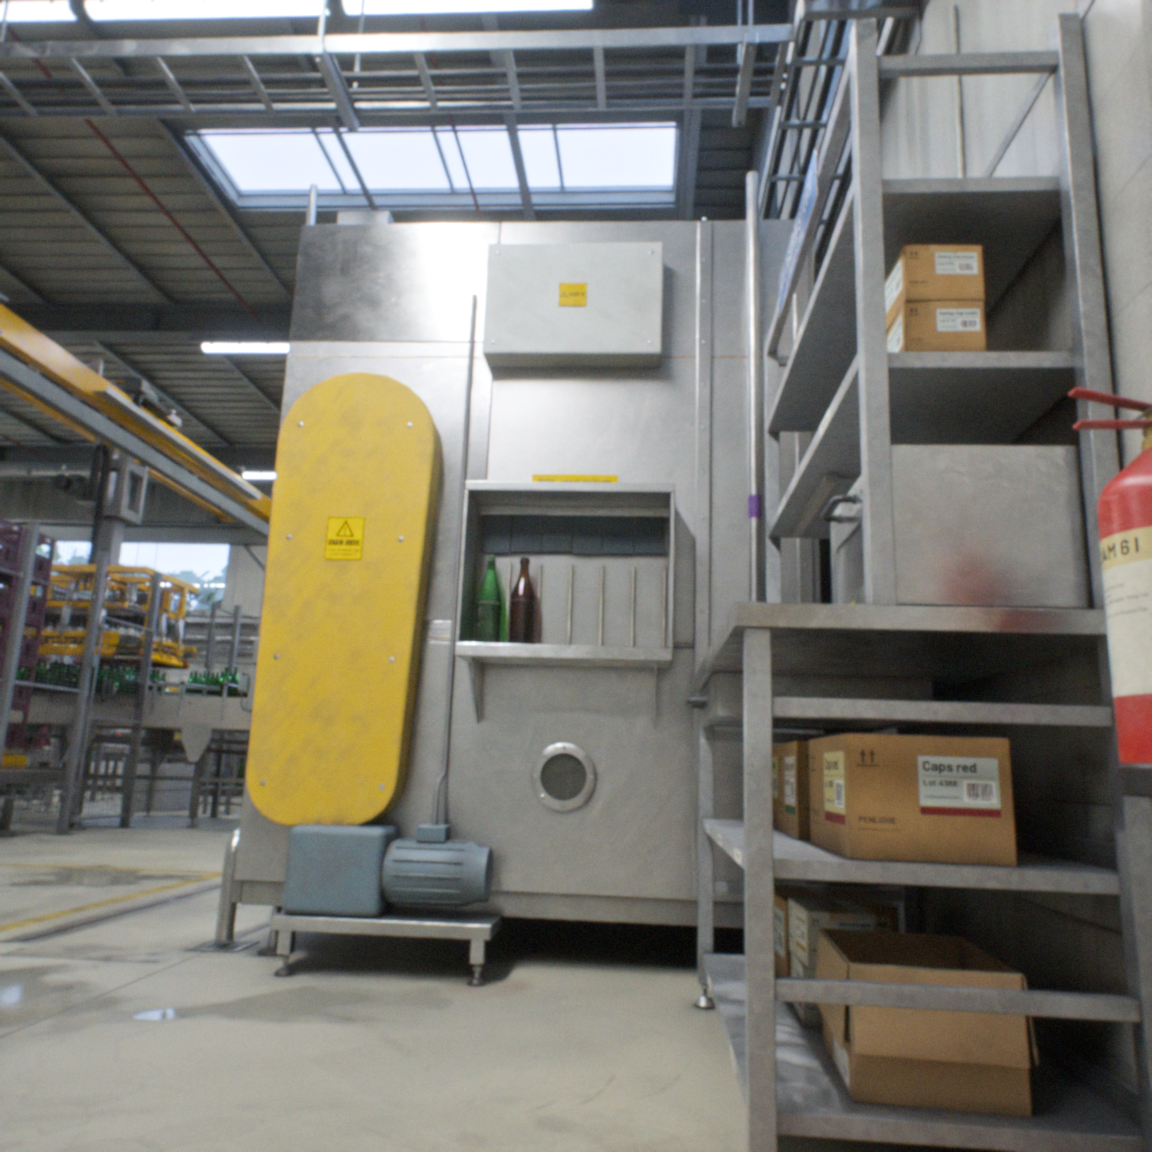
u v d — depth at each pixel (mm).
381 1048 2059
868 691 2117
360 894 2730
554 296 3186
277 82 3208
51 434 14644
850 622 1458
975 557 1526
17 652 6516
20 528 7409
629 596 3062
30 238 9140
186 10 5509
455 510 3173
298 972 2763
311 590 3013
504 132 7575
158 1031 2136
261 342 9994
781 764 2144
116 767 12954
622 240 3346
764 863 1400
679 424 3182
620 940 3453
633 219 8445
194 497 11518
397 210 8350
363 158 7966
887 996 1357
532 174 8095
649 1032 2256
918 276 1652
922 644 1597
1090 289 1558
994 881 1410
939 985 1374
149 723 8311
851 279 1958
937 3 2562
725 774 2923
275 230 8769
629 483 2931
